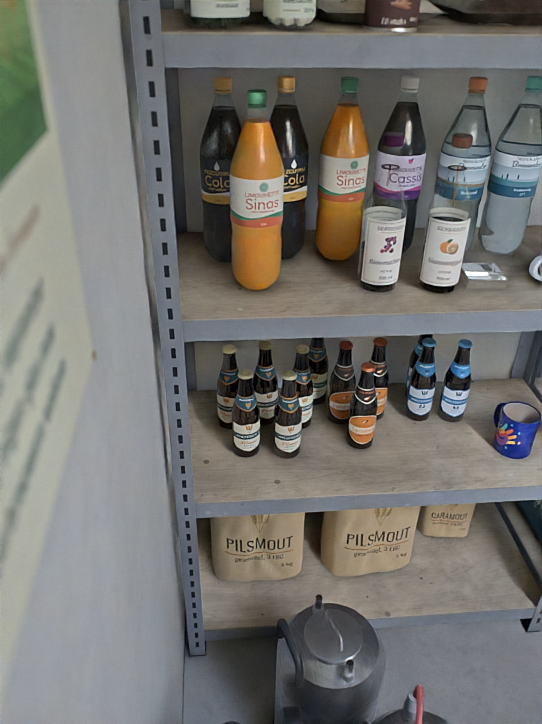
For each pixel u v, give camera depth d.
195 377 1.580
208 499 1.281
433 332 1.095
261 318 1.053
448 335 1.593
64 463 0.445
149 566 0.919
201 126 1.267
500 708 1.456
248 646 1.577
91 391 0.549
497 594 1.599
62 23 0.488
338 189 1.152
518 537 1.759
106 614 0.581
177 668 1.347
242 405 1.316
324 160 1.142
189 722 1.420
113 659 0.608
